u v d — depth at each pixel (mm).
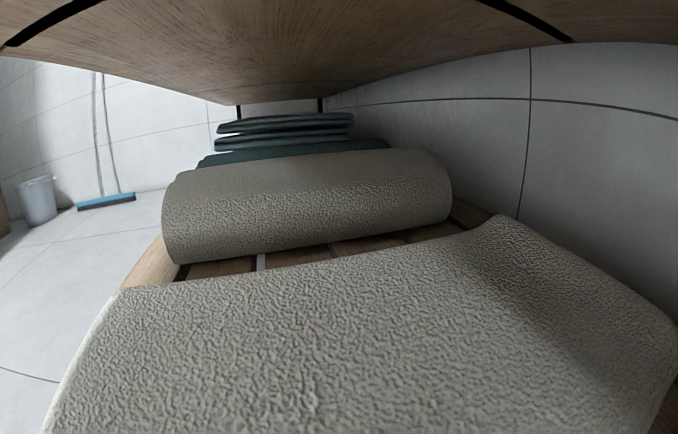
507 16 143
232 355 105
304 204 217
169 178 1191
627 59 107
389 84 551
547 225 235
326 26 203
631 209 135
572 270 131
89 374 73
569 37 144
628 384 51
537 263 153
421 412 76
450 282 150
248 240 210
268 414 78
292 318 129
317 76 502
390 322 124
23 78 645
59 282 384
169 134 1120
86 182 1029
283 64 356
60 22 66
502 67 254
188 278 196
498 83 268
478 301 130
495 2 125
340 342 114
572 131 187
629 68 109
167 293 141
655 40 70
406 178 243
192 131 1153
